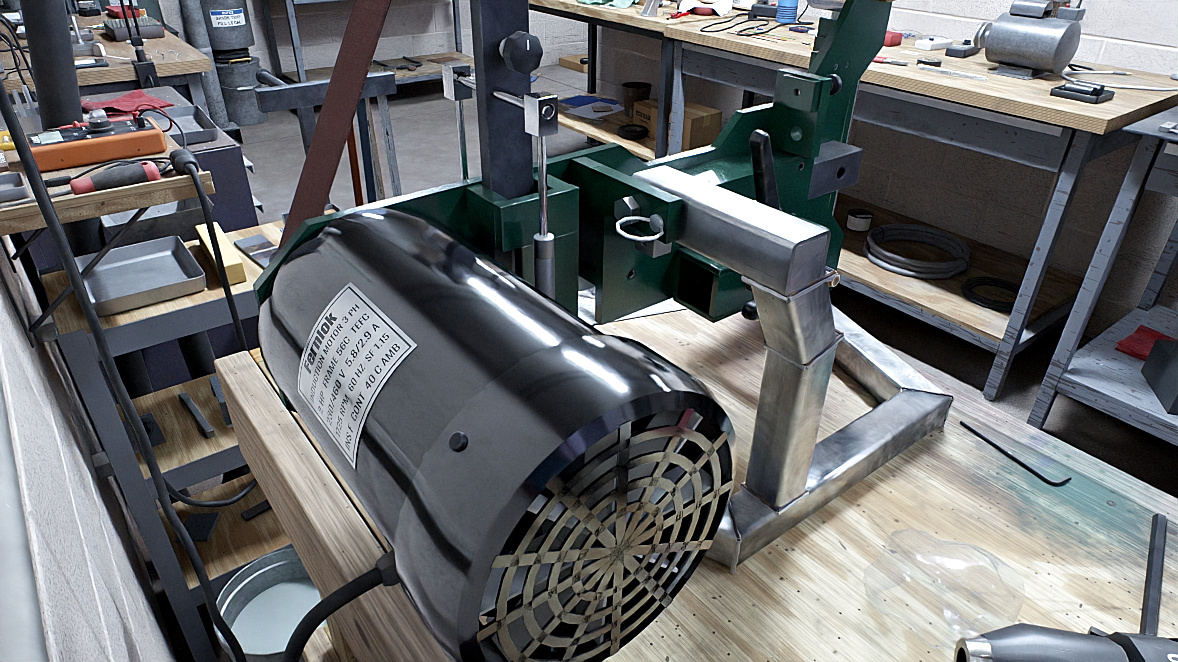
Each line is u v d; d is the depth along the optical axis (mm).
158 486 916
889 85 2222
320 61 5251
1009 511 661
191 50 2351
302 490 672
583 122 3859
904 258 2557
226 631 912
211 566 1453
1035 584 592
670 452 341
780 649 538
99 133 1074
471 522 294
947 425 765
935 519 651
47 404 968
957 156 2842
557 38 6361
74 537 734
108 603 792
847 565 606
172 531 1528
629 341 363
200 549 1489
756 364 856
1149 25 2252
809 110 664
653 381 326
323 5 5108
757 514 599
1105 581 595
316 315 428
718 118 3526
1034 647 303
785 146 708
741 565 604
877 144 3094
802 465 592
